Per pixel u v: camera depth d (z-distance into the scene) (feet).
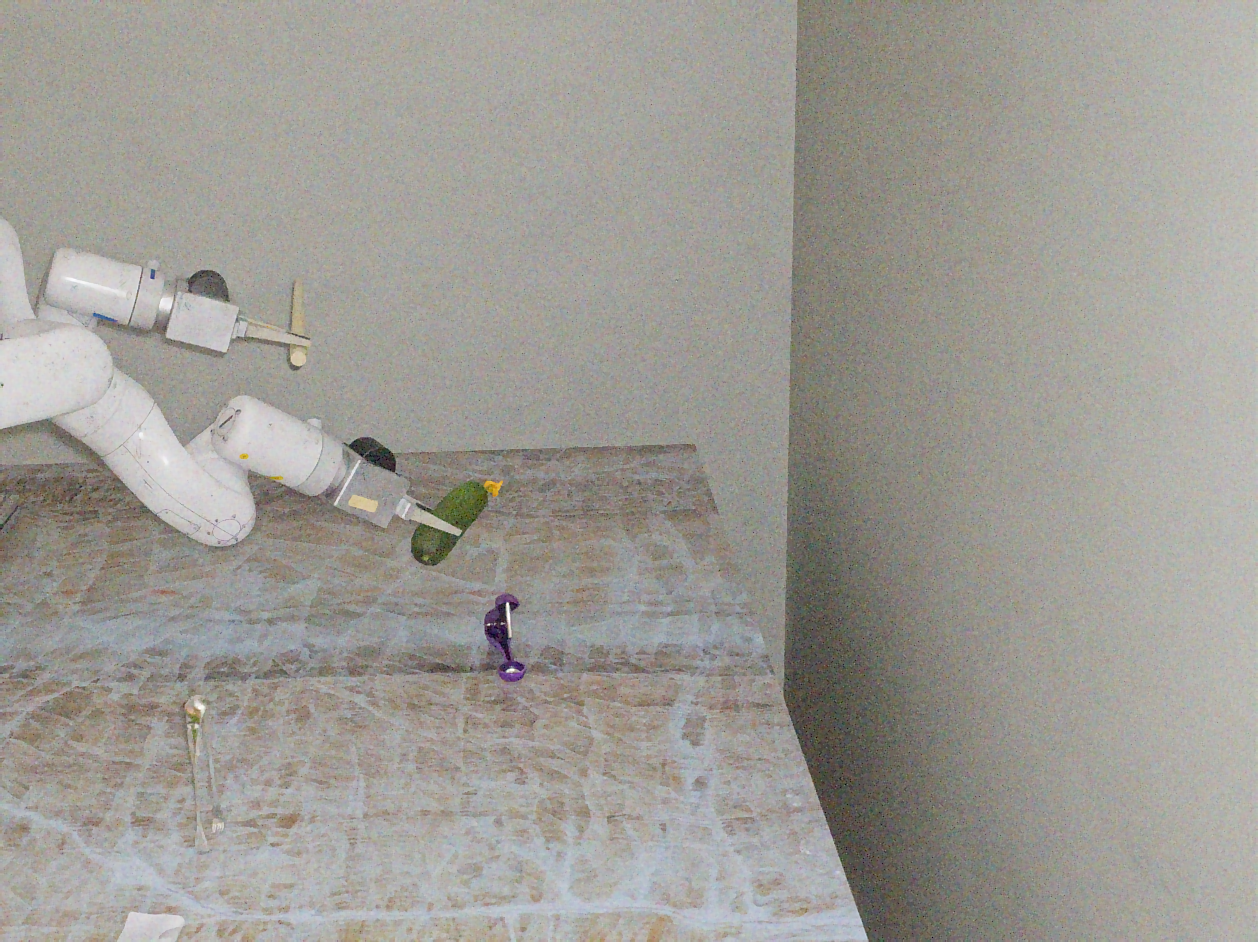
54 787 5.740
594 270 9.446
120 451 6.087
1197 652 3.888
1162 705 4.113
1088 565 4.626
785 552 10.039
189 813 5.572
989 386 5.556
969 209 5.737
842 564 8.251
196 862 5.294
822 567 8.815
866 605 7.693
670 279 9.489
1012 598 5.364
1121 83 4.265
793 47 9.139
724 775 5.774
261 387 9.531
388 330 9.477
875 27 7.136
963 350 5.869
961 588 5.993
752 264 9.492
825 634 8.785
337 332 9.462
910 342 6.666
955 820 6.178
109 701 6.337
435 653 6.701
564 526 7.994
